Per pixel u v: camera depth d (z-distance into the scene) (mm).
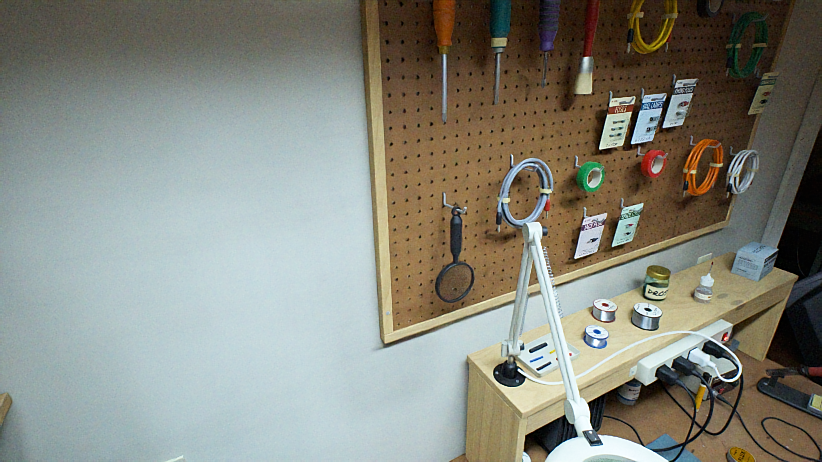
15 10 444
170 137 550
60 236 531
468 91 713
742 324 1386
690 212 1184
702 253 1343
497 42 653
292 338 741
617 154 951
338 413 851
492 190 814
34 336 555
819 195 2770
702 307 1098
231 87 563
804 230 3268
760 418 1155
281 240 669
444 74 634
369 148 679
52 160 501
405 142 694
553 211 916
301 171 646
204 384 692
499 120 764
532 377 878
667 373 930
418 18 630
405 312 816
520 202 860
